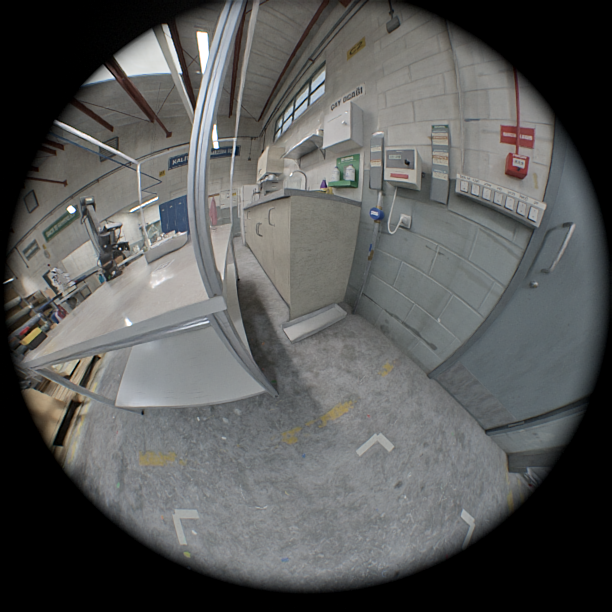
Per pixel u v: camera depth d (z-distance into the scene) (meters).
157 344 0.377
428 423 0.230
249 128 1.504
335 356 0.782
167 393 0.204
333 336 0.923
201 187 0.066
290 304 0.919
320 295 1.041
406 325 0.717
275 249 0.906
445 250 0.386
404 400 0.436
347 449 0.259
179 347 0.437
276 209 0.722
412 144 0.224
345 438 0.319
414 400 0.410
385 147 0.369
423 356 0.584
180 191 1.716
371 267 0.899
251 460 0.176
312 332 0.909
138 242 2.124
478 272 0.227
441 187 0.249
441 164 0.171
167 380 0.255
